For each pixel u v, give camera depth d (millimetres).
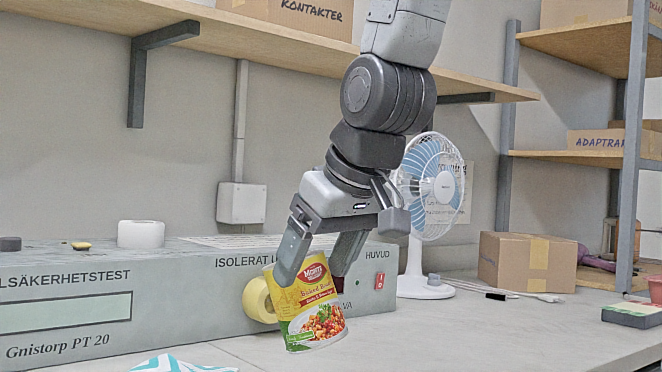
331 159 601
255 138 1400
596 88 2549
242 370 829
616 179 2661
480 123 1998
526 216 2222
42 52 1083
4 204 1054
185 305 928
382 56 552
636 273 2015
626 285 1741
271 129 1430
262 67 1404
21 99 1064
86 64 1136
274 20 1131
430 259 1809
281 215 1462
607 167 2584
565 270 1580
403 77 556
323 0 1206
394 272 1248
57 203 1113
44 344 793
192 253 957
